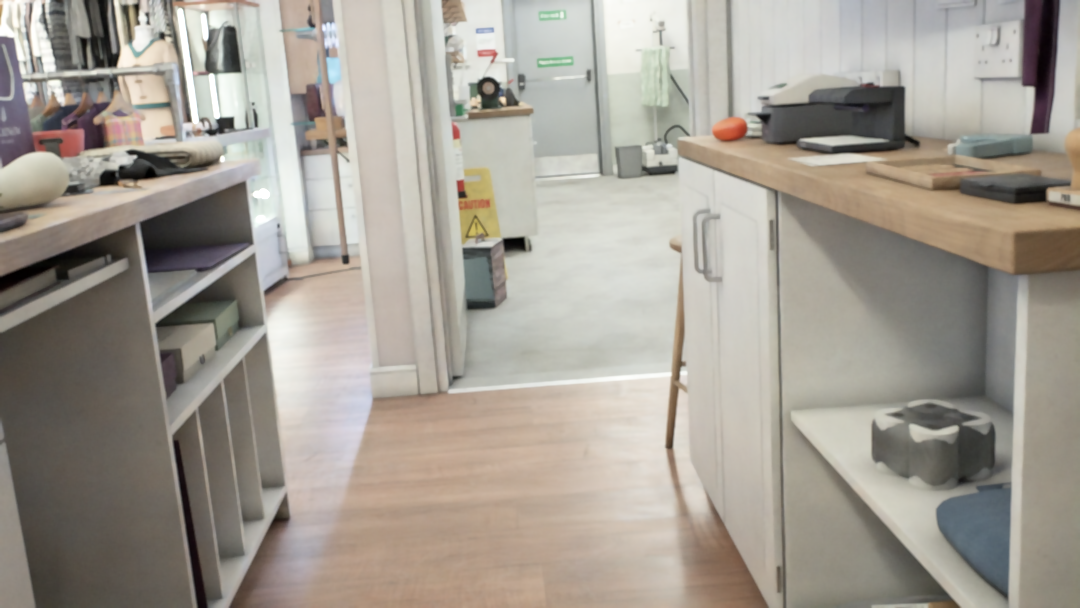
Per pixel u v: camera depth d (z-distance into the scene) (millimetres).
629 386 3555
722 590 2123
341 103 4002
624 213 8035
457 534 2475
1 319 1250
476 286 4940
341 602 2185
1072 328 915
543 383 3651
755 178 1737
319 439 3232
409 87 3400
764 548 1876
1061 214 950
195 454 1967
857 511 1792
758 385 1820
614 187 9969
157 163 2119
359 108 3425
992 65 1655
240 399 2340
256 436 2570
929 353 1736
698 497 2592
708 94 3458
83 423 1741
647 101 10742
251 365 2531
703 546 2324
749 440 1923
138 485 1768
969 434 1399
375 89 3415
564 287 5331
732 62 3427
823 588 1820
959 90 1797
